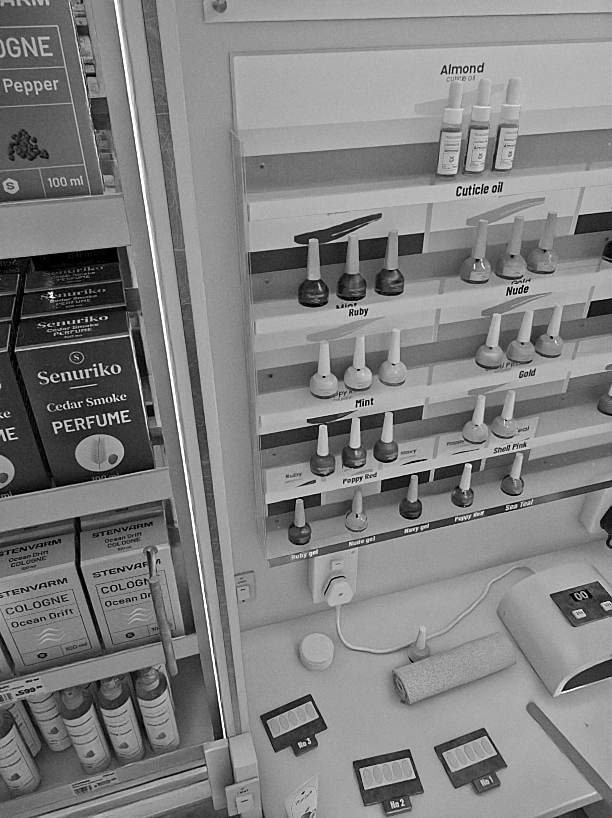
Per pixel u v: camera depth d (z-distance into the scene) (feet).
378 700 3.393
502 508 3.506
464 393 3.199
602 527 3.991
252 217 2.189
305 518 3.369
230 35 2.035
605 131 2.609
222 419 2.857
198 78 2.076
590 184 2.515
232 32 2.032
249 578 3.472
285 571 3.557
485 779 3.024
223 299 2.535
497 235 2.740
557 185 2.473
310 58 2.137
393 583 3.917
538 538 4.107
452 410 3.240
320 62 2.153
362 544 3.326
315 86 2.191
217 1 1.954
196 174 2.240
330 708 3.357
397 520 3.597
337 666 3.558
